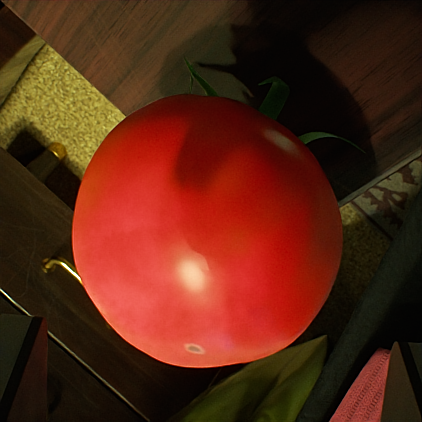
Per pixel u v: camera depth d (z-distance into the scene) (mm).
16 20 1034
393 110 227
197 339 210
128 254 206
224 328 206
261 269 201
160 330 212
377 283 785
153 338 216
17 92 1365
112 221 208
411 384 141
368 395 692
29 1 266
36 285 1239
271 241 201
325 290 220
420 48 211
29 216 1270
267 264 201
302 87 236
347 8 214
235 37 237
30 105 1369
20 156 1469
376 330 785
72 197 1471
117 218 207
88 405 1214
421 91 219
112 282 211
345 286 1280
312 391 699
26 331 147
